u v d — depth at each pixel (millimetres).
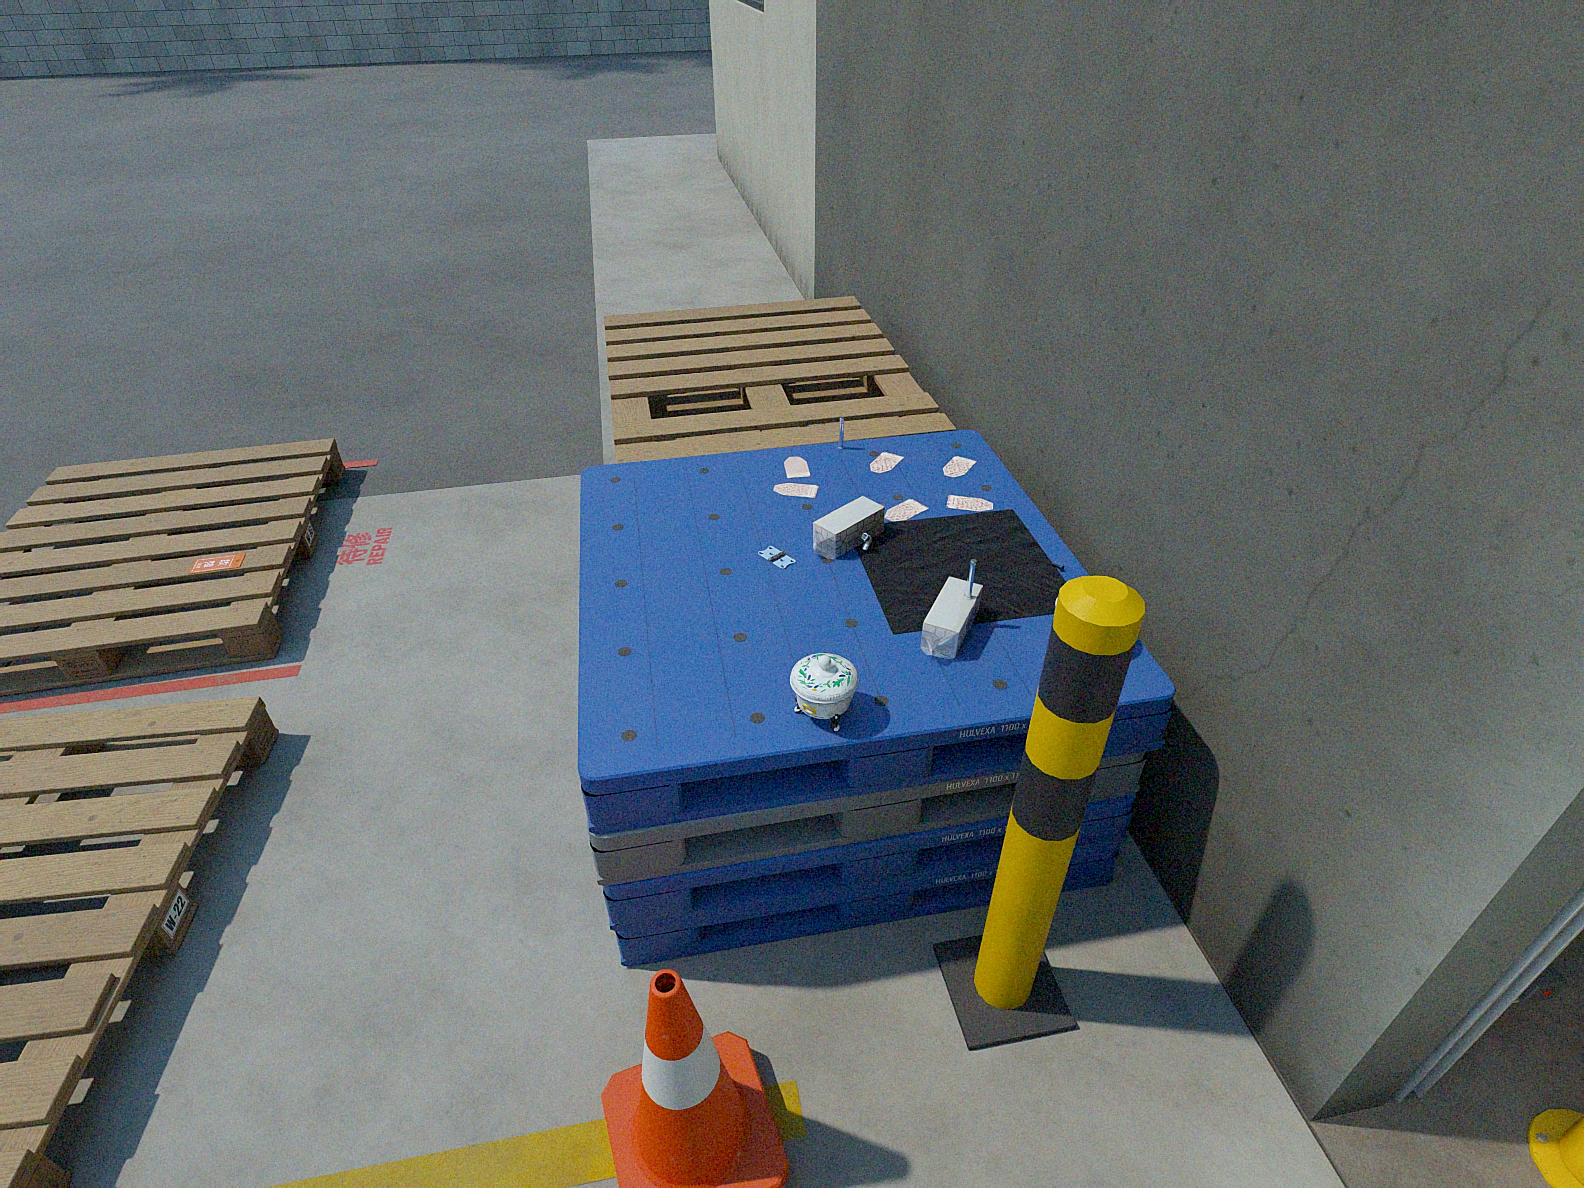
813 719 1580
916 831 1744
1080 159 1955
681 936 1808
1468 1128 1579
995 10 2272
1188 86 1568
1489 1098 1619
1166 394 1747
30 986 1690
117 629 2555
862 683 1652
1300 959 1562
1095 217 1924
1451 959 1267
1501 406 1074
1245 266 1482
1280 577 1492
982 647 1729
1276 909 1610
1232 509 1593
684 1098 1349
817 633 1770
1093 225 1936
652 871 1654
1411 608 1239
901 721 1572
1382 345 1232
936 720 1573
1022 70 2169
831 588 1889
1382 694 1308
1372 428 1267
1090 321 1999
